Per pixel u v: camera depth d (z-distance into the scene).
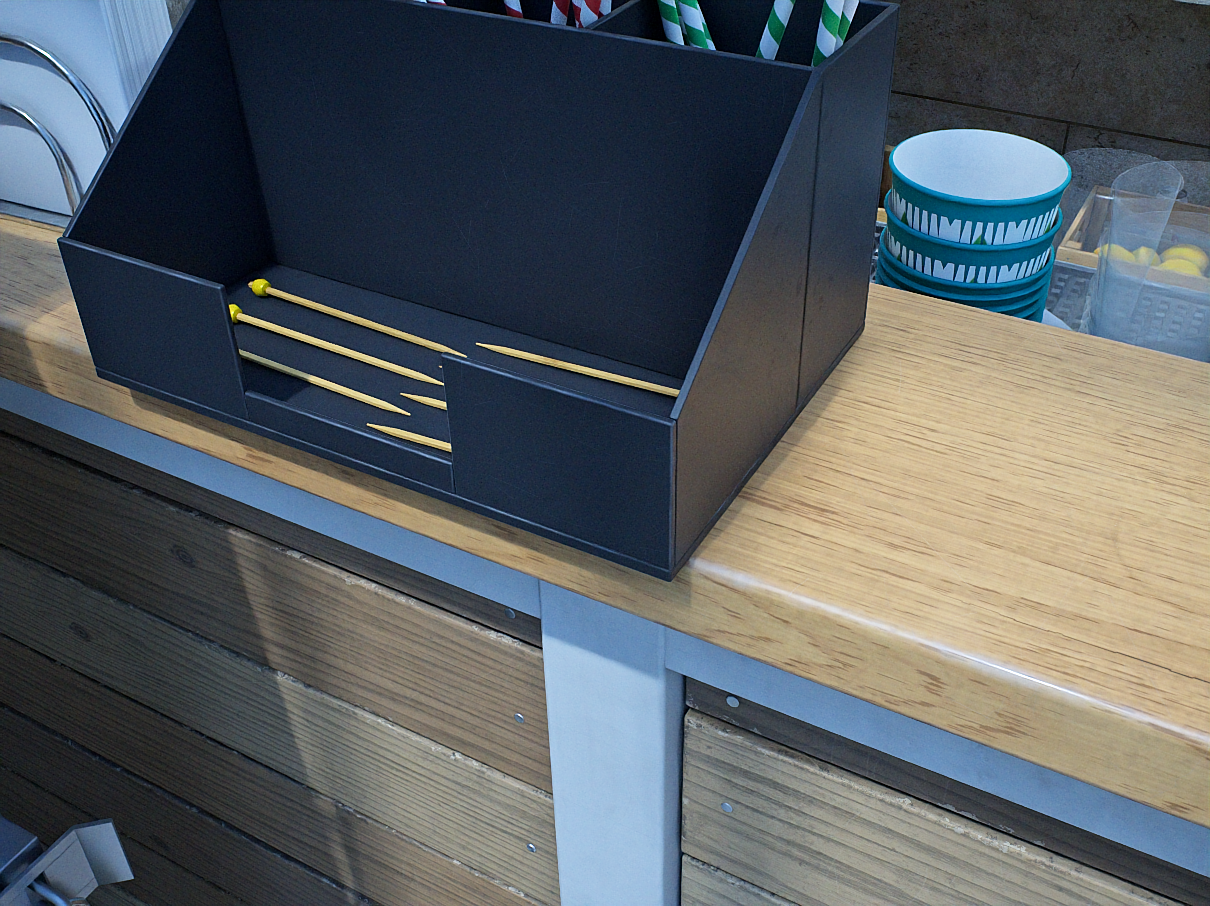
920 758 0.476
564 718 0.573
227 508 0.648
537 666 0.587
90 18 0.527
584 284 0.476
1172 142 2.386
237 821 0.853
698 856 0.604
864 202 0.463
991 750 0.456
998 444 0.449
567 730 0.577
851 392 0.477
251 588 0.678
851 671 0.393
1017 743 0.374
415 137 0.479
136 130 0.475
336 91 0.486
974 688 0.371
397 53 0.462
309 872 0.838
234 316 0.513
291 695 0.720
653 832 0.586
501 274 0.494
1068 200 2.539
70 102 0.560
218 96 0.506
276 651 0.700
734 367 0.390
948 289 0.570
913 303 0.529
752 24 0.464
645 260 0.456
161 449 0.626
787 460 0.444
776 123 0.402
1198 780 0.348
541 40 0.429
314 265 0.545
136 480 0.678
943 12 2.465
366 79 0.476
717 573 0.401
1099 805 0.444
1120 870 0.475
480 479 0.413
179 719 0.811
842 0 0.387
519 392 0.383
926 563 0.400
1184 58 2.293
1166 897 0.476
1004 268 0.562
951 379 0.483
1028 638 0.373
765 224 0.379
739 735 0.544
